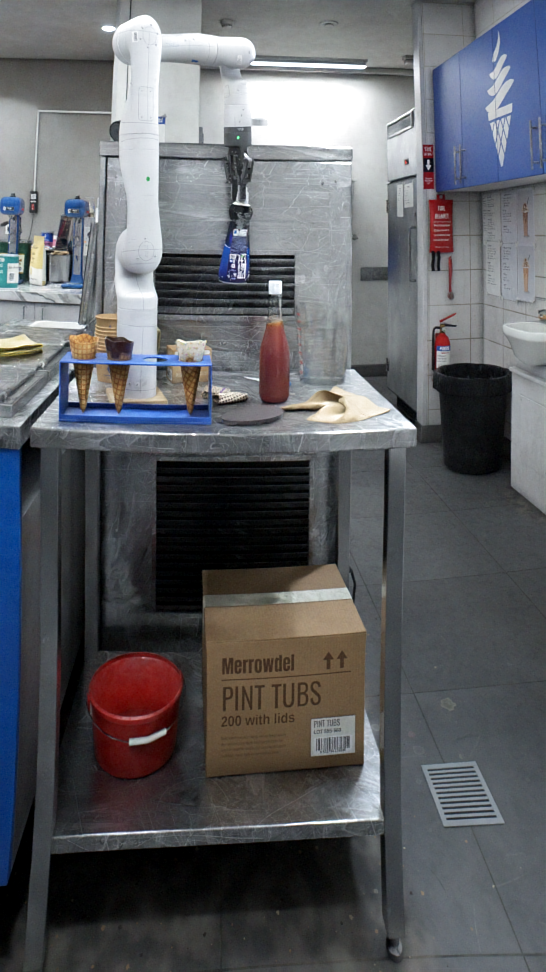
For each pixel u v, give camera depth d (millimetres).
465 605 2094
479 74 3486
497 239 3898
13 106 5990
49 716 1078
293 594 1393
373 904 1138
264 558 1670
